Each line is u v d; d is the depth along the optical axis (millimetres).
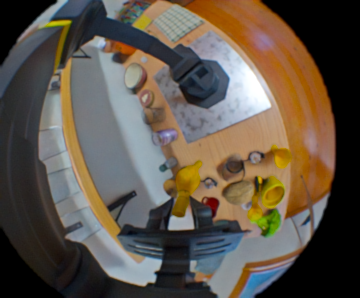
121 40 119
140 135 539
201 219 106
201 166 466
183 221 534
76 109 346
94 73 445
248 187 271
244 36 479
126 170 429
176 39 332
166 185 433
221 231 84
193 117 421
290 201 514
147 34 121
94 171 339
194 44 298
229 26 512
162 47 157
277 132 215
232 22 440
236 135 333
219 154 397
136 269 253
